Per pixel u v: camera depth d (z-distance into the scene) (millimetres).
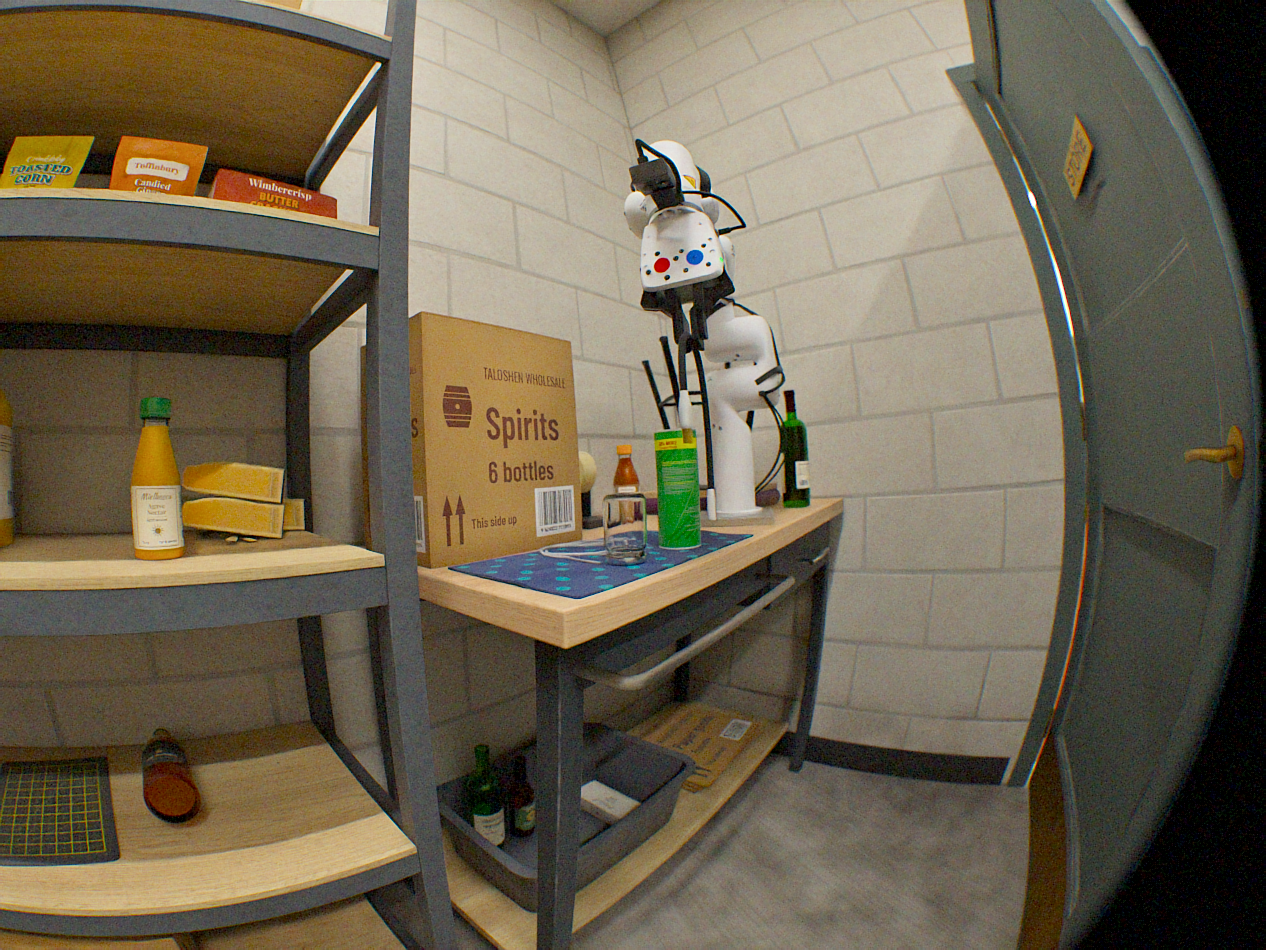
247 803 516
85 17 308
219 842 415
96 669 594
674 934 592
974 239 757
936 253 867
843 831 734
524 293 1253
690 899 691
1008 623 678
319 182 842
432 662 1000
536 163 1343
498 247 1215
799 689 1200
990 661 702
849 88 963
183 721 674
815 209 1167
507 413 775
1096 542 431
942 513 896
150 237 364
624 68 1714
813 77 1056
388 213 524
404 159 542
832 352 1177
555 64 1489
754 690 1333
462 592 561
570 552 716
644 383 1549
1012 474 720
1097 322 389
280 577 426
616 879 687
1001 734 599
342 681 874
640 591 494
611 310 1477
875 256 1029
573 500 857
